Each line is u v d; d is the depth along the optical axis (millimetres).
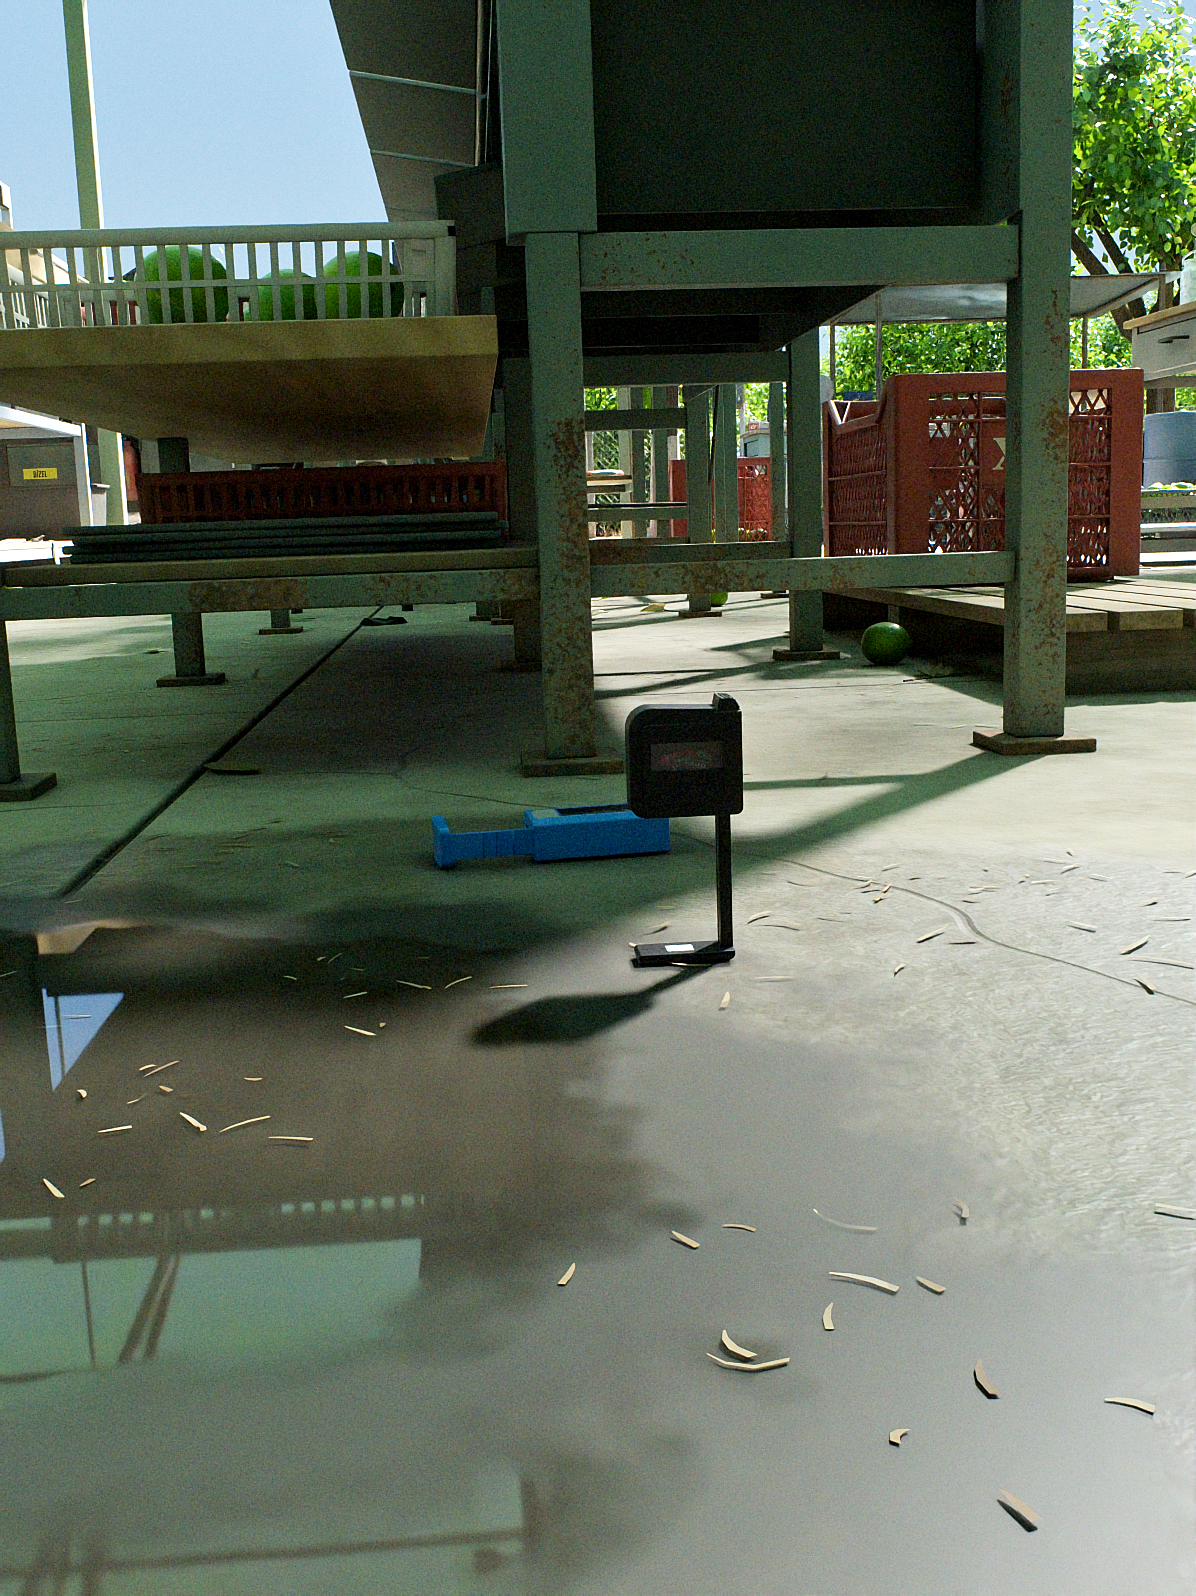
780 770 1262
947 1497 324
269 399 1566
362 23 1421
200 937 795
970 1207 460
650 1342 388
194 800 1217
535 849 944
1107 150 15617
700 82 1294
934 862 913
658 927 790
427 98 1648
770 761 1310
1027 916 786
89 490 6182
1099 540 2293
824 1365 376
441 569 1291
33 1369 384
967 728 1467
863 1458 338
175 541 1381
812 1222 451
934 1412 355
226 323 1211
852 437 2550
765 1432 349
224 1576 307
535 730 1559
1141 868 880
